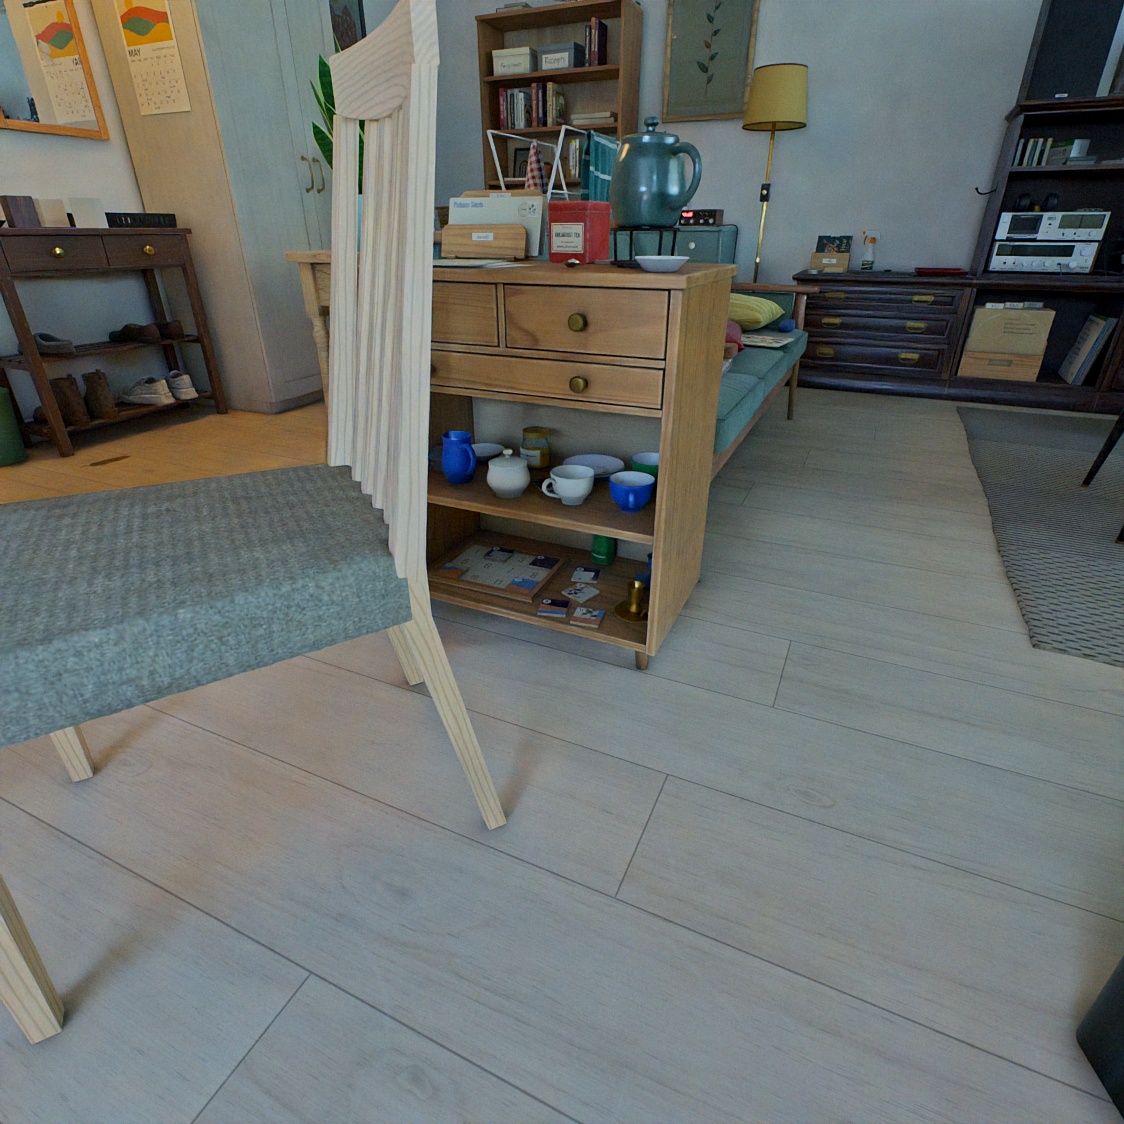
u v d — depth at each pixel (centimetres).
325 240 317.0
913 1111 66.1
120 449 263.6
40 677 58.2
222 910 85.5
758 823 98.1
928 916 84.8
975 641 141.4
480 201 134.9
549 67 377.6
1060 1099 67.0
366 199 80.7
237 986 77.0
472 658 135.7
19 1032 72.5
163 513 81.9
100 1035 72.3
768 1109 66.2
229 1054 70.6
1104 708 121.7
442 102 436.4
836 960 79.7
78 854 93.2
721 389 169.4
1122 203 317.6
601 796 102.7
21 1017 69.4
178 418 306.6
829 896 87.4
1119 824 98.0
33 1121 65.3
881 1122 65.3
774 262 393.0
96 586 65.4
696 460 126.8
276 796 102.7
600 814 99.6
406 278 63.6
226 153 263.2
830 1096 67.2
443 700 84.2
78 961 79.6
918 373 341.9
